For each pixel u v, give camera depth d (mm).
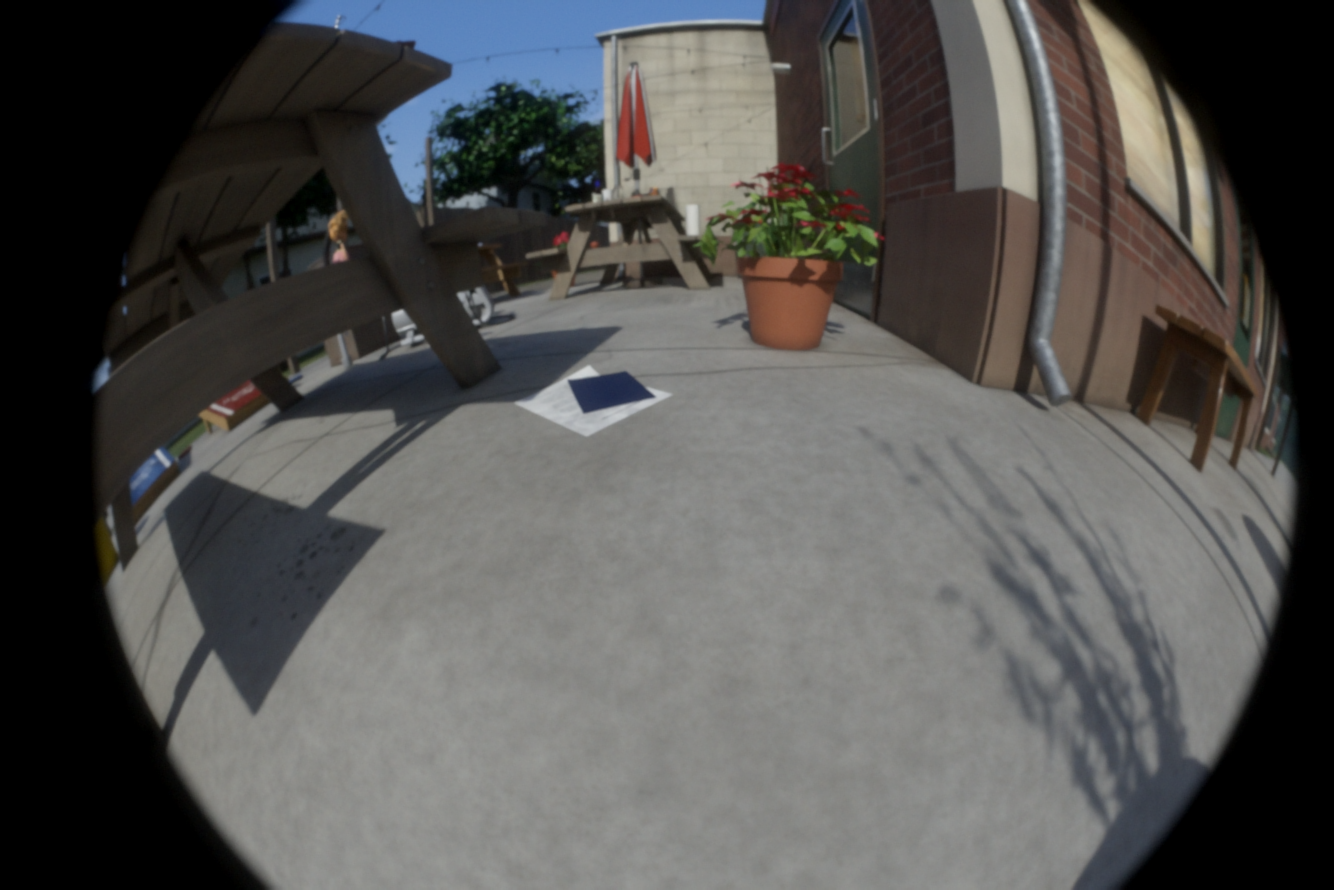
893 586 296
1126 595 199
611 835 136
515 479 468
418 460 523
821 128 1746
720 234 4124
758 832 137
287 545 313
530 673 235
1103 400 715
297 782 79
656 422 605
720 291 2519
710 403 668
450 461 516
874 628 261
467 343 806
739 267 946
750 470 473
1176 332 387
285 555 296
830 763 172
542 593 305
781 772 172
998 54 268
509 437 579
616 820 145
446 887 73
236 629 164
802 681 229
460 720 190
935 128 674
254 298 231
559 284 2698
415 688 203
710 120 3289
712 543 361
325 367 1873
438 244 652
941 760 153
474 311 1726
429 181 3417
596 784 166
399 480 469
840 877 101
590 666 245
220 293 183
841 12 820
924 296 1002
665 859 124
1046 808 81
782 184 781
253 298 229
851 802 145
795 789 160
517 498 431
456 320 749
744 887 105
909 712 192
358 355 1731
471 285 826
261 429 817
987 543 324
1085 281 548
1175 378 556
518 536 371
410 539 357
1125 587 209
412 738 165
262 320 260
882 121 973
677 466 486
